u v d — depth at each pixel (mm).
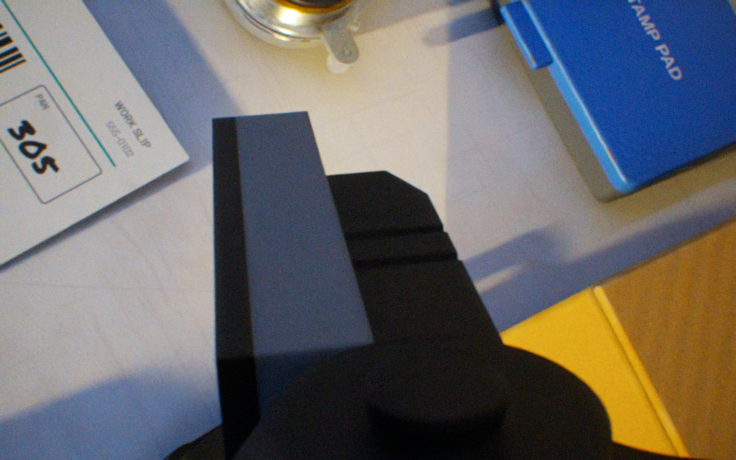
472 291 58
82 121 283
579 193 336
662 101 336
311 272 52
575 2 337
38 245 272
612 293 232
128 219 282
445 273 60
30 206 272
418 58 332
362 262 62
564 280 324
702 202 352
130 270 278
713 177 358
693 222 348
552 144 339
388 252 63
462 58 338
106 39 293
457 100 332
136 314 275
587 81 328
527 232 325
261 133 72
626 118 329
